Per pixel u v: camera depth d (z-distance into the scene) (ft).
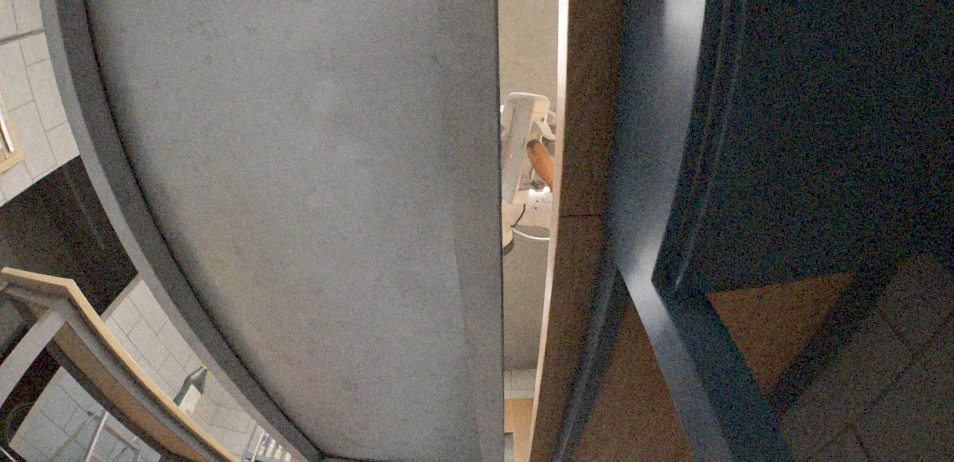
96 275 8.700
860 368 1.461
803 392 1.961
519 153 1.956
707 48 0.512
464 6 0.597
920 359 1.011
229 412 8.455
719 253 0.690
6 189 2.789
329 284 1.126
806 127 0.530
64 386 3.625
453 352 1.315
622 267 1.023
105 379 2.131
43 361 9.455
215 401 8.565
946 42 0.371
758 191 0.607
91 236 7.693
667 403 1.991
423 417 1.623
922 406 0.914
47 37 0.477
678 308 0.733
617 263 1.069
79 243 7.871
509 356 10.008
